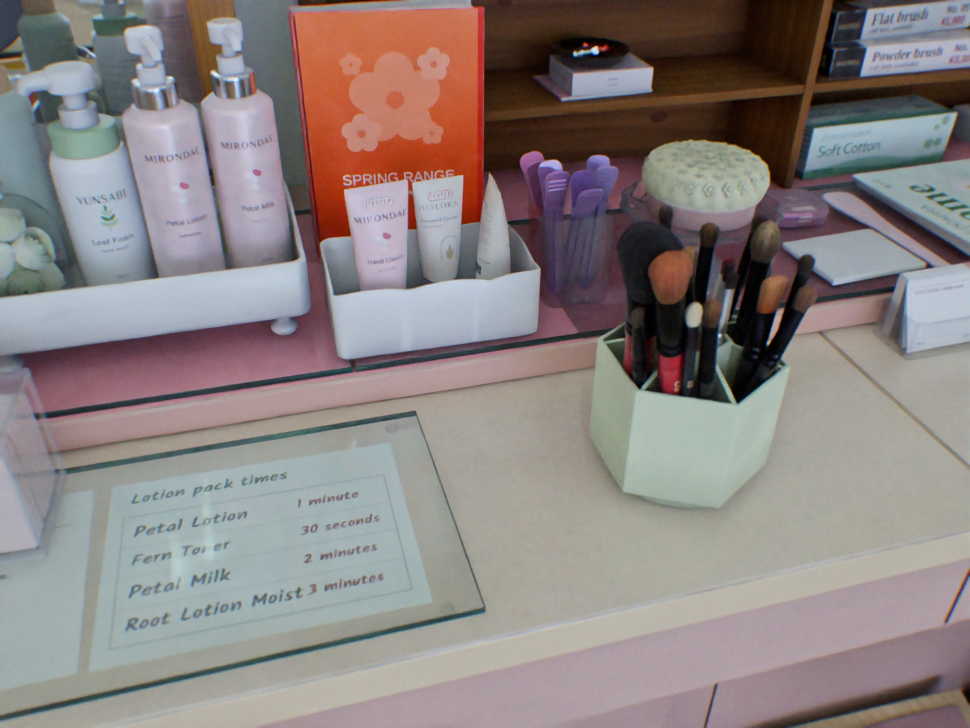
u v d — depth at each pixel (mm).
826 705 1141
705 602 508
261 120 606
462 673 482
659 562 519
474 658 477
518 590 501
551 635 485
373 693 470
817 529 543
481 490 570
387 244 615
